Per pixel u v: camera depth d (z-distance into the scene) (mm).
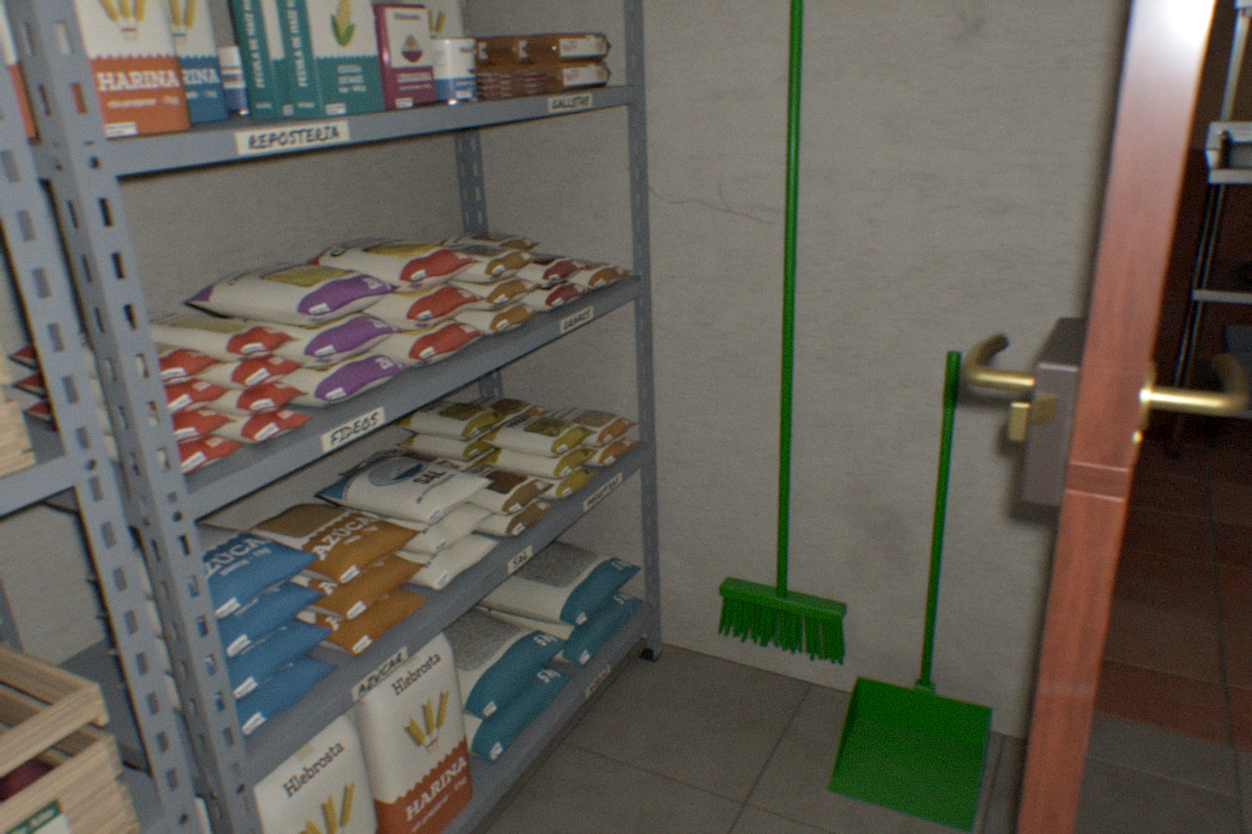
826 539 1970
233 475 1066
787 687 2096
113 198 896
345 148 1750
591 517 2244
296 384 1238
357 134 1160
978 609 1865
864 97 1642
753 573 2083
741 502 2036
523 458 1787
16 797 911
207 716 1078
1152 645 2190
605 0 1800
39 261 844
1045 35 1487
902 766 1850
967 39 1539
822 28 1636
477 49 1660
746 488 2018
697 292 1916
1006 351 1675
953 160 1610
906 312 1734
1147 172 607
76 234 890
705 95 1772
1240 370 714
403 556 1520
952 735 1910
